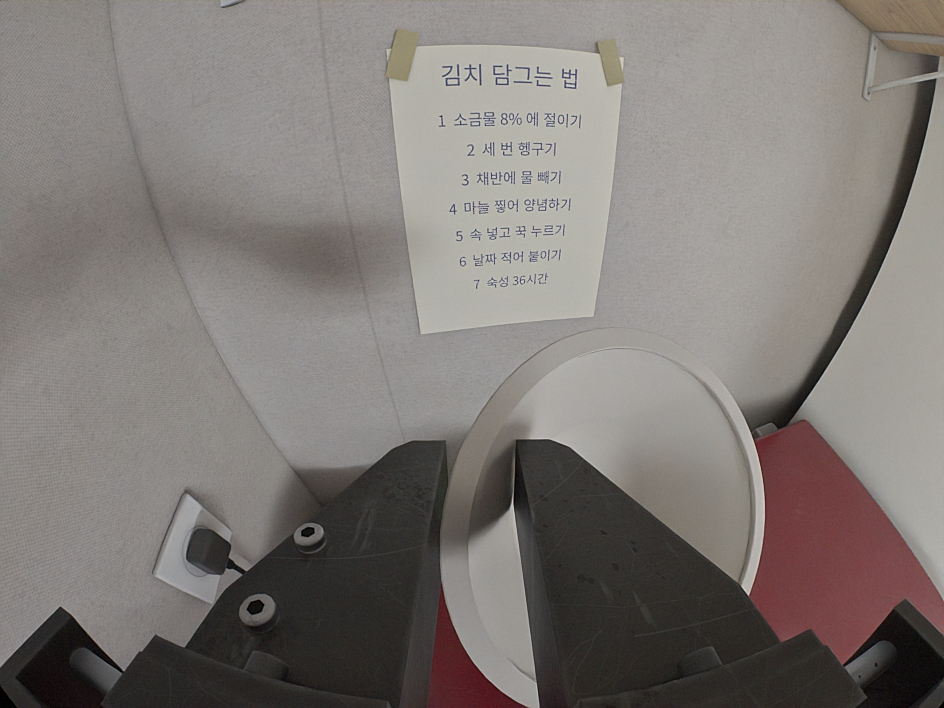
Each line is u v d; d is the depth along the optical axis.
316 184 0.249
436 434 0.459
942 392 0.241
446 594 0.067
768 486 0.382
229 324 0.309
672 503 0.118
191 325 0.281
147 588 0.153
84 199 0.141
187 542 0.209
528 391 0.091
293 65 0.188
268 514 0.369
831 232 0.350
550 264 0.328
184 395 0.259
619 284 0.356
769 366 0.516
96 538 0.126
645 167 0.278
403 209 0.275
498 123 0.243
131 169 0.185
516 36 0.201
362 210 0.270
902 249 0.298
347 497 0.067
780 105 0.239
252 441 0.371
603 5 0.187
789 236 0.346
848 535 0.282
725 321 0.420
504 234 0.303
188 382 0.268
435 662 0.257
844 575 0.241
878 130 0.247
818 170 0.288
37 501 0.090
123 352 0.188
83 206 0.141
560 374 0.101
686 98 0.238
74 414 0.134
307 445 0.438
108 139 0.153
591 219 0.304
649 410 0.118
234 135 0.208
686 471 0.116
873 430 0.375
